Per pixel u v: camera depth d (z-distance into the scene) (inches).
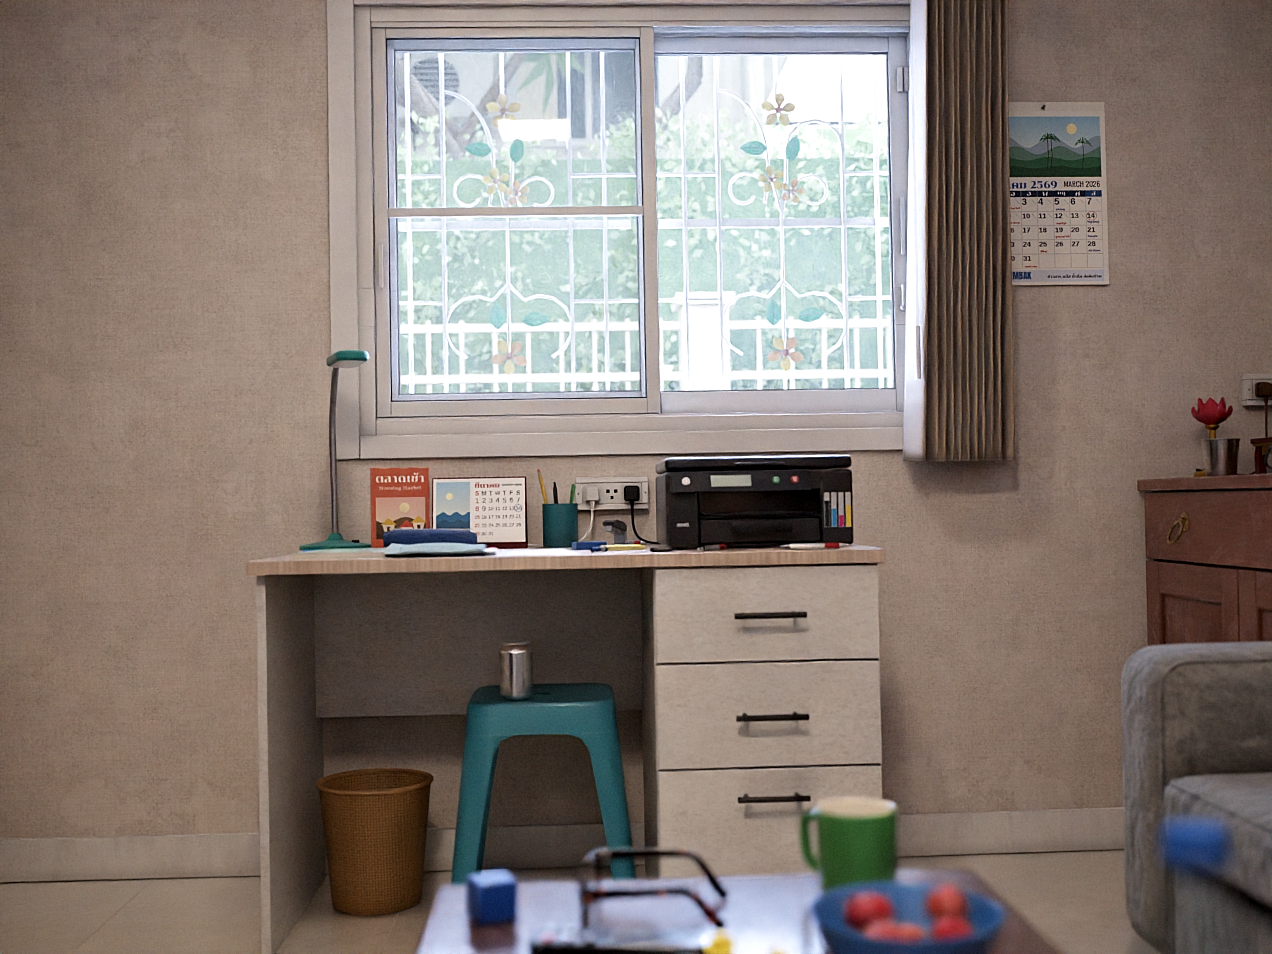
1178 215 126.91
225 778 122.11
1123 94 126.88
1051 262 125.98
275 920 100.56
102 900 114.79
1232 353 126.91
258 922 108.01
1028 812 124.81
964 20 118.45
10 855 120.69
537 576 118.77
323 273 123.30
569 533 117.61
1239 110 127.35
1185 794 76.87
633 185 125.44
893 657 124.98
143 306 122.53
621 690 118.91
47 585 121.71
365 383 123.45
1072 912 106.66
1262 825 68.44
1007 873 118.18
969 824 124.55
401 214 124.21
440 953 47.74
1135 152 126.83
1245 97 127.40
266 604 99.68
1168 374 126.60
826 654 100.38
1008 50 126.47
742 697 100.04
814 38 129.05
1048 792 125.40
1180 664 81.71
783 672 100.21
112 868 121.06
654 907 52.77
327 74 123.18
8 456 121.76
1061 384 126.13
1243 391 126.38
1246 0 127.57
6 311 121.98
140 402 122.37
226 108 123.17
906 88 128.81
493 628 118.52
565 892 55.04
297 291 123.17
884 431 124.84
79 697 121.67
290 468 122.86
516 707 102.59
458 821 102.08
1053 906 108.34
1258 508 103.85
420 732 122.96
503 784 123.20
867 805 54.30
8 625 121.50
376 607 118.10
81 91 122.62
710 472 105.64
